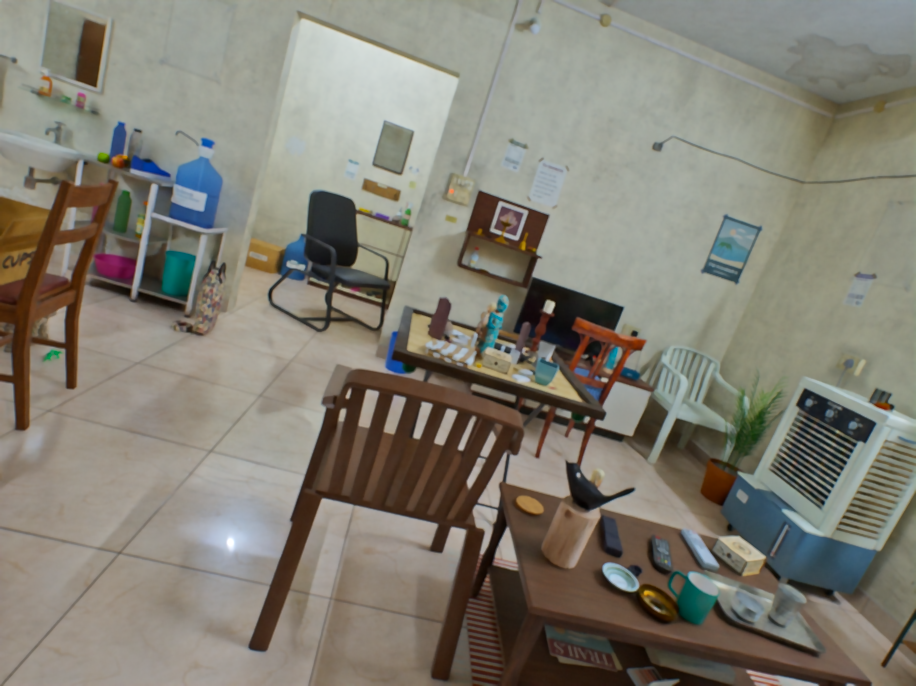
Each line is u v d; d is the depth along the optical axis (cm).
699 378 395.4
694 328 396.8
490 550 165.6
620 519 167.8
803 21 281.2
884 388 269.5
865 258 304.5
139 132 324.1
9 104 323.1
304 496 126.1
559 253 374.0
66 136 330.1
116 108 328.3
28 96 322.8
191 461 190.7
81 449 177.2
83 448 178.1
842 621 234.4
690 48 345.8
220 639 127.1
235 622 132.9
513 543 136.8
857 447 233.1
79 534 143.3
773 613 139.8
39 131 328.2
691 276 386.1
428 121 535.0
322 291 529.5
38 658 109.5
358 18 326.1
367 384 112.4
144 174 315.6
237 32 322.9
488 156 353.2
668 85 350.6
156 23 318.2
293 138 529.1
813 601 243.4
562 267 376.7
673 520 278.5
